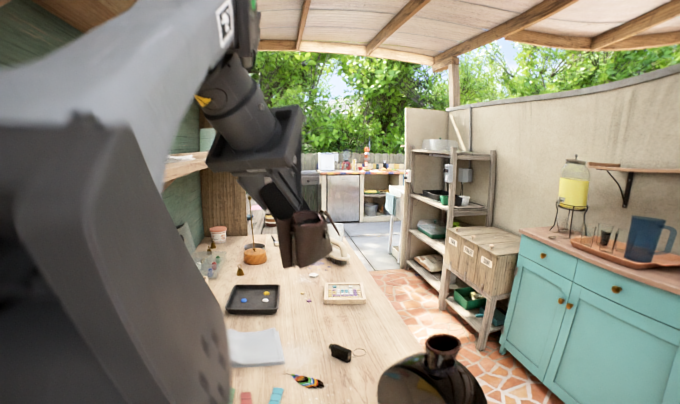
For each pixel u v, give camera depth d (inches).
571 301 50.76
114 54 3.50
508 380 63.15
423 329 91.05
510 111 88.15
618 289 40.44
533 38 86.42
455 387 12.70
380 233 197.89
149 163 3.55
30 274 3.11
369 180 241.42
